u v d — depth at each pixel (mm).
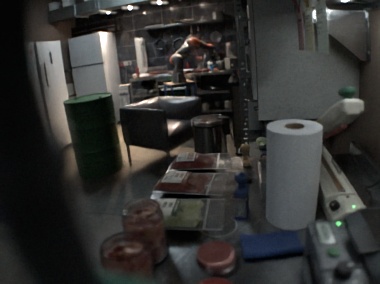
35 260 75
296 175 560
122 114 3132
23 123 66
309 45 668
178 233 642
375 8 670
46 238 75
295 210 586
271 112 1012
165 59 5406
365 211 427
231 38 5044
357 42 797
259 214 682
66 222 81
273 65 956
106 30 5225
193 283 486
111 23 5161
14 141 65
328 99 955
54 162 73
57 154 74
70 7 4469
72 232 83
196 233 636
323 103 963
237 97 3145
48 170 71
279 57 943
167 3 5035
